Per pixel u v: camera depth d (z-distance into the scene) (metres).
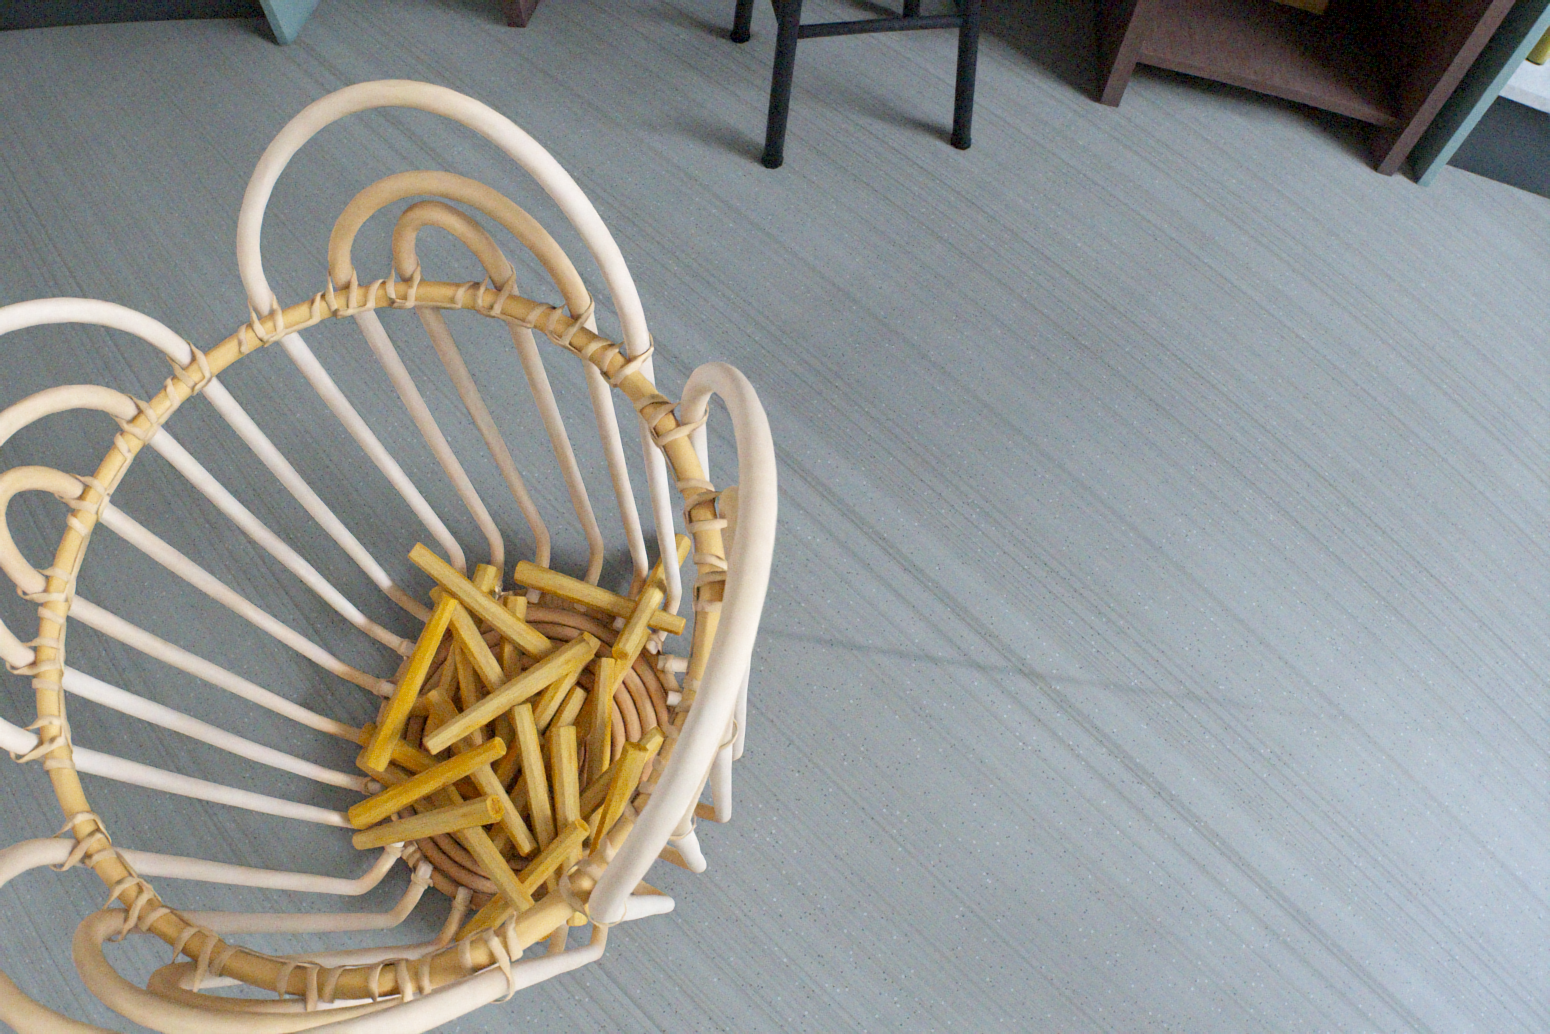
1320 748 0.767
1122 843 0.737
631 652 0.716
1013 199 1.012
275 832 0.728
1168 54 1.018
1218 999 0.683
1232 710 0.782
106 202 1.016
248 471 0.865
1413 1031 0.662
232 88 1.093
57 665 0.392
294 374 0.910
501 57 1.102
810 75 1.088
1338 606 0.822
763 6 1.144
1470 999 0.670
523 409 0.894
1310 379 0.926
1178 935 0.705
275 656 0.791
